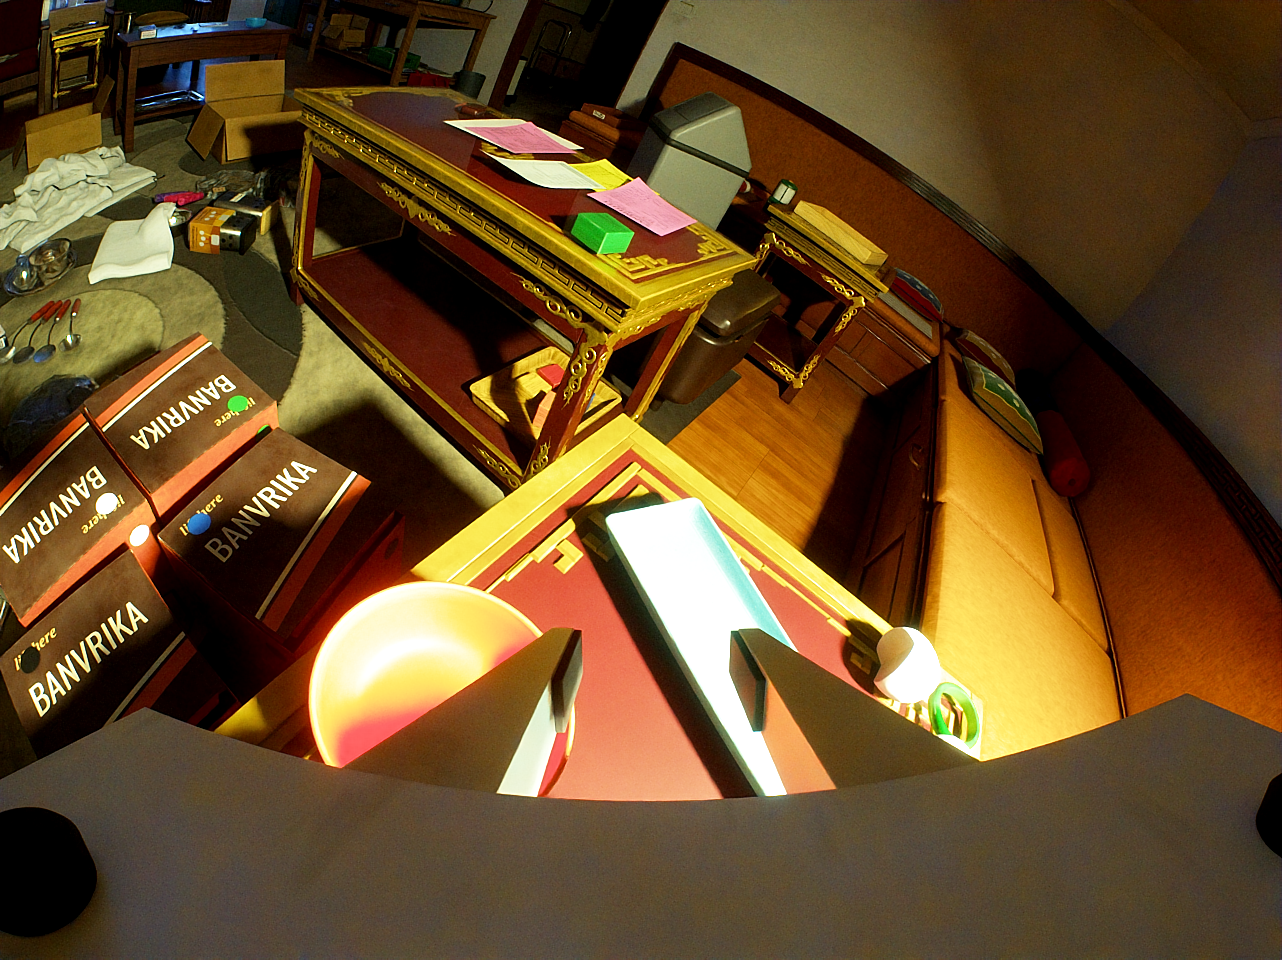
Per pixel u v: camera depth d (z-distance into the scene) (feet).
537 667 0.315
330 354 3.728
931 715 1.294
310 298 3.707
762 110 8.239
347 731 0.677
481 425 3.515
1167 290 5.760
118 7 3.853
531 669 0.311
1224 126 4.216
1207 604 2.578
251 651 1.398
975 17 5.807
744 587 1.278
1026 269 7.472
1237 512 2.703
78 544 0.922
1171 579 3.124
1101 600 3.912
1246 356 3.466
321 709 0.606
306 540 1.351
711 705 0.996
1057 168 6.528
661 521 1.336
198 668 0.939
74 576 0.896
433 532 3.208
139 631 0.907
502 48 9.934
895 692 1.248
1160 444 4.167
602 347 2.595
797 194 8.793
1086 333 7.367
